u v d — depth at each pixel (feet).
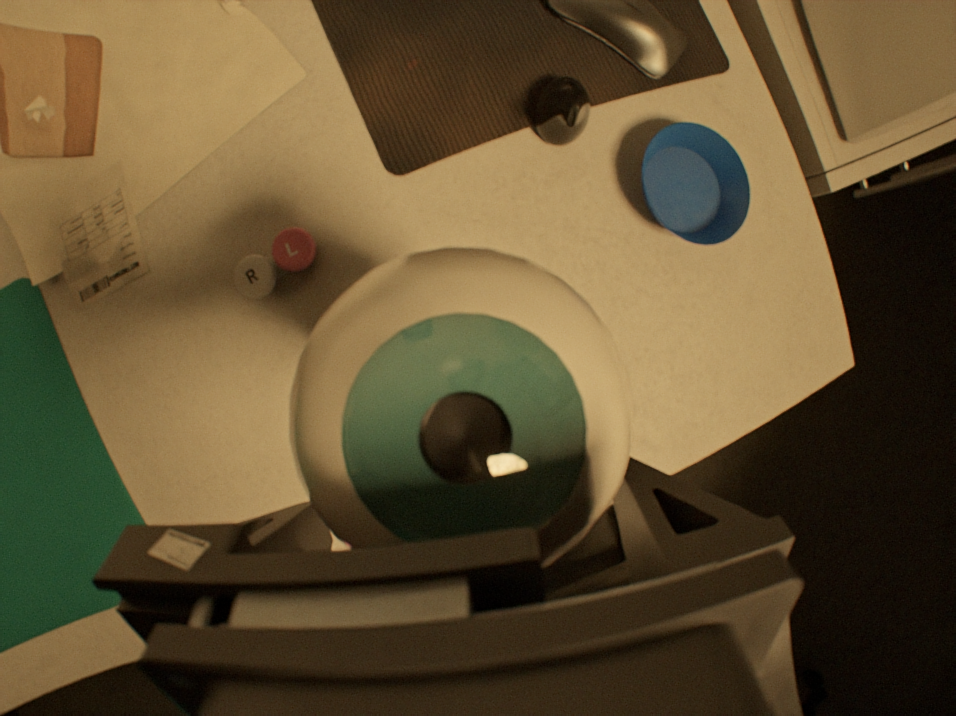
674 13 1.023
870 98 0.980
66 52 0.968
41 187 1.021
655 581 0.239
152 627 0.271
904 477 3.894
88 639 1.200
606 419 0.326
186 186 1.049
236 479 1.146
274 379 1.119
